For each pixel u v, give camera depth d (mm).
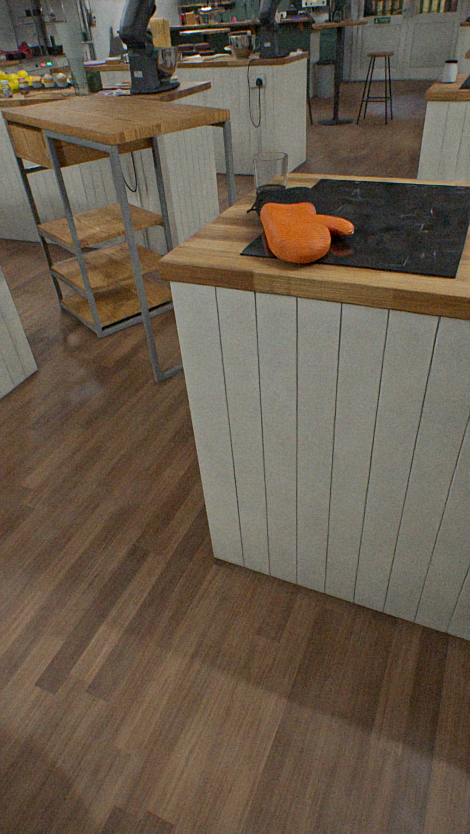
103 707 1231
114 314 2677
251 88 4458
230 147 1971
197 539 1605
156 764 1132
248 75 4405
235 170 4950
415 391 933
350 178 1325
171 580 1496
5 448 1995
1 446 2006
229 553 1500
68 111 2129
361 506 1167
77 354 2513
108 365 2418
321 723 1179
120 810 1070
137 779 1112
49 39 7610
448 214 1062
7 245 3800
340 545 1279
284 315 946
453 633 1313
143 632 1375
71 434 2038
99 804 1080
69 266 2725
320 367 984
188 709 1218
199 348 1074
